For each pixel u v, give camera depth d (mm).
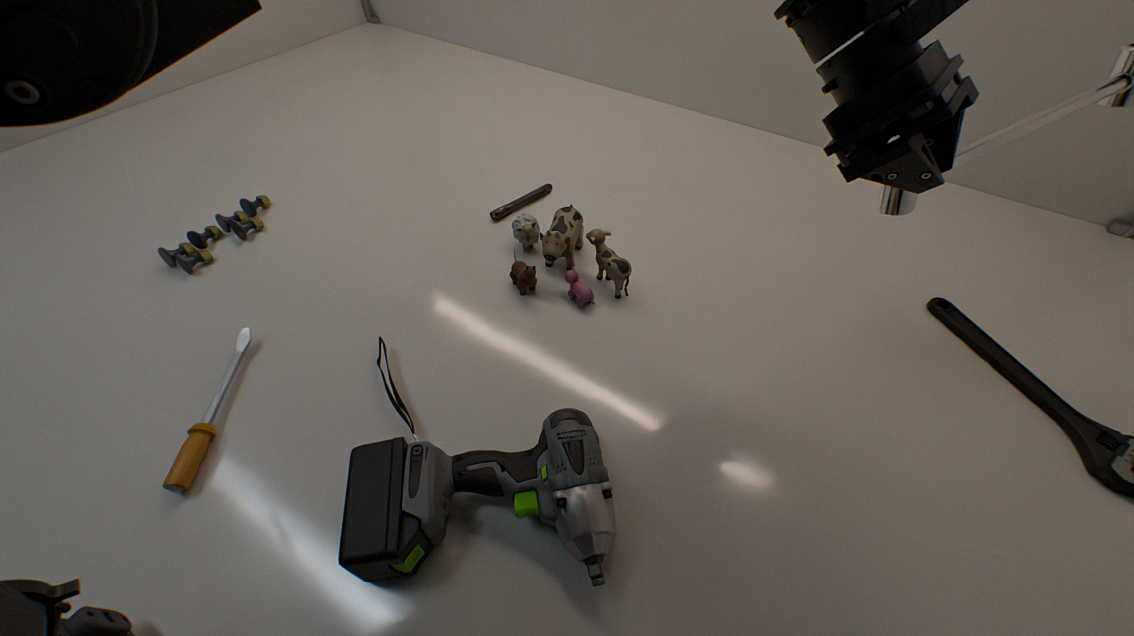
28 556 424
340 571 420
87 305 627
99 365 563
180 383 548
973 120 776
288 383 550
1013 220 780
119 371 558
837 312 637
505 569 422
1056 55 675
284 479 474
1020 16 669
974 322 628
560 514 409
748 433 515
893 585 418
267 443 500
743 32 876
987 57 716
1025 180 791
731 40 896
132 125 954
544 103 1045
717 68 944
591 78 1117
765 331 613
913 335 611
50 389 540
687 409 534
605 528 399
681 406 536
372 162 873
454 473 427
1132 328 625
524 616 399
